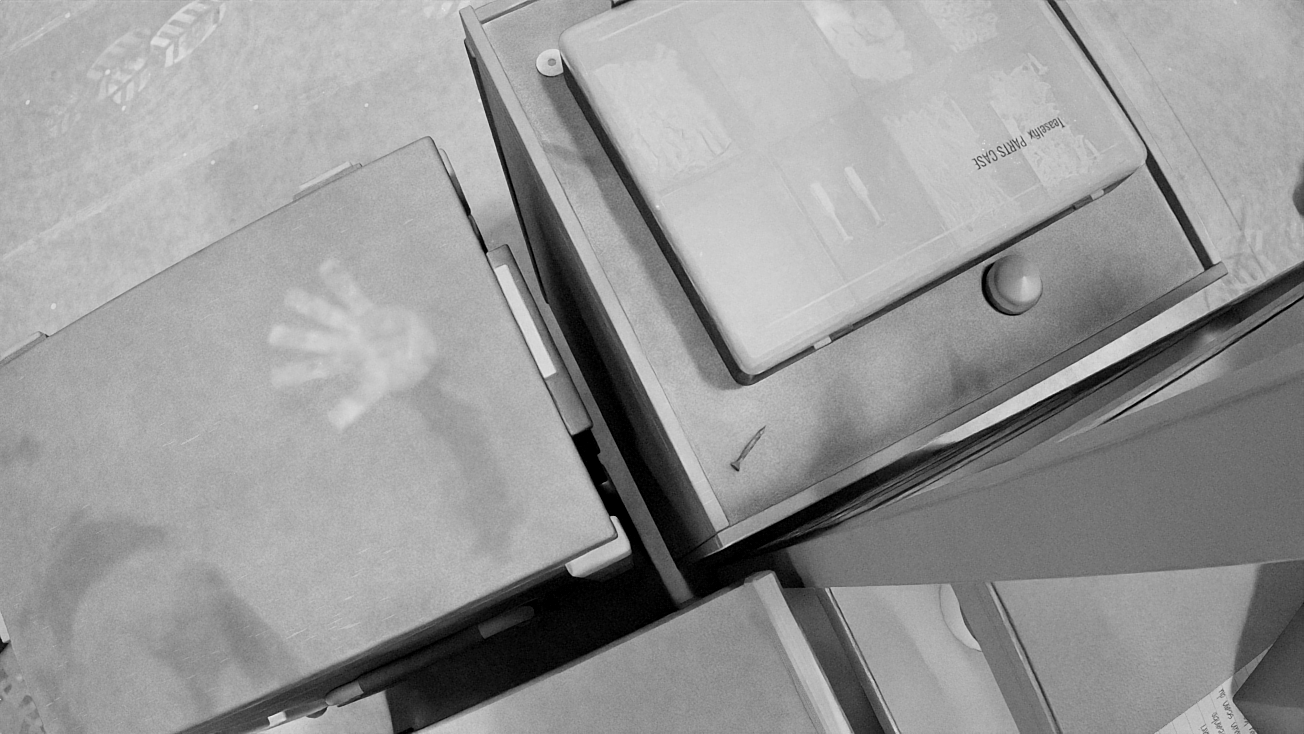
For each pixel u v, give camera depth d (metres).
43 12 1.892
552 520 0.798
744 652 0.838
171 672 0.768
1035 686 0.398
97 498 0.794
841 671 1.155
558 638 1.664
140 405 0.810
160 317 0.825
